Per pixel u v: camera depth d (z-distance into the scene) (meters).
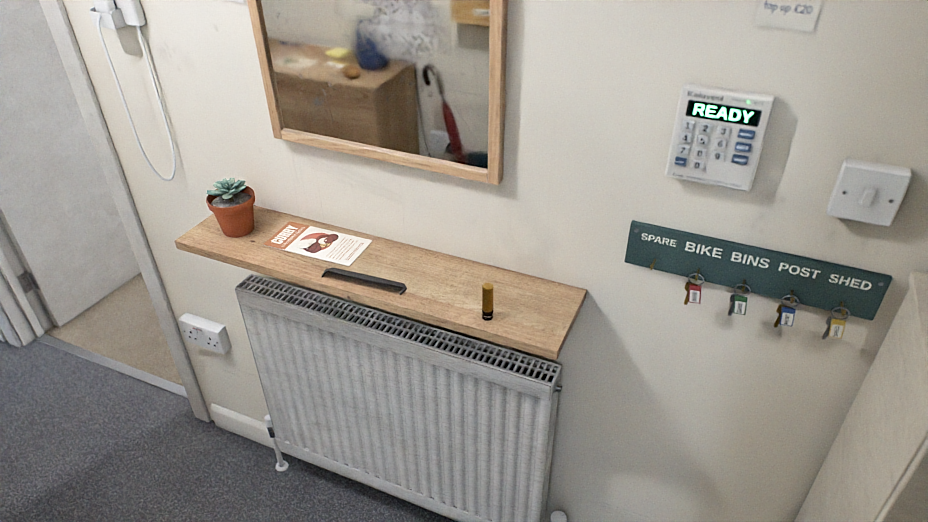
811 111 0.946
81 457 2.112
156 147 1.572
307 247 1.397
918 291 0.954
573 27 1.017
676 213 1.119
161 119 1.511
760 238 1.083
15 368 2.432
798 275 1.076
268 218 1.494
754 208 1.059
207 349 1.990
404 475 1.751
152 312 2.685
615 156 1.107
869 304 1.054
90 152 2.529
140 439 2.168
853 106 0.920
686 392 1.326
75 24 1.455
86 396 2.320
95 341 2.547
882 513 0.885
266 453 2.121
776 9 0.891
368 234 1.440
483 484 1.626
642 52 0.996
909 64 0.866
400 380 1.539
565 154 1.143
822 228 1.032
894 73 0.879
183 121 1.485
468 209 1.295
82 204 2.555
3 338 2.542
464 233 1.332
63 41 1.478
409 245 1.405
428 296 1.267
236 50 1.311
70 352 2.494
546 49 1.054
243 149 1.457
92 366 2.439
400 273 1.326
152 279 1.872
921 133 0.905
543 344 1.158
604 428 1.480
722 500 1.454
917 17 0.835
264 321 1.627
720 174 1.026
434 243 1.380
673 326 1.250
